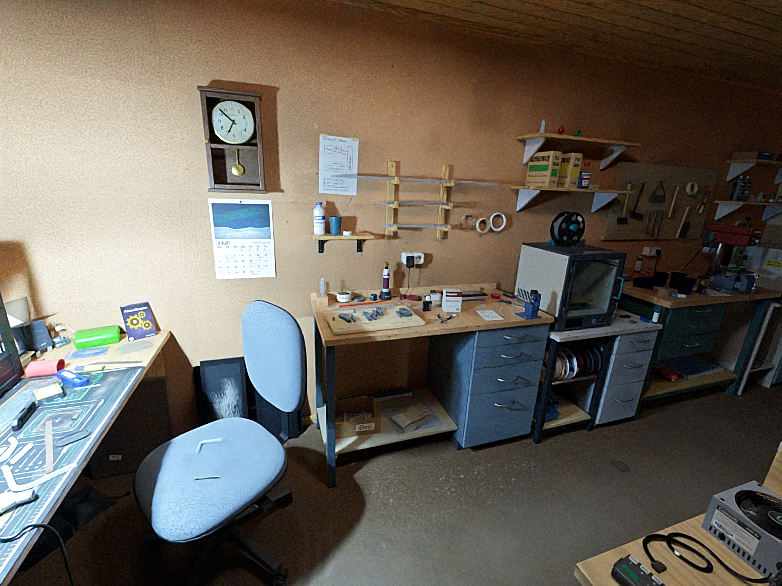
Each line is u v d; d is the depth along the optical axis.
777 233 3.191
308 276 2.009
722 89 2.614
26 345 1.486
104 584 1.338
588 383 2.342
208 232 1.780
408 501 1.745
